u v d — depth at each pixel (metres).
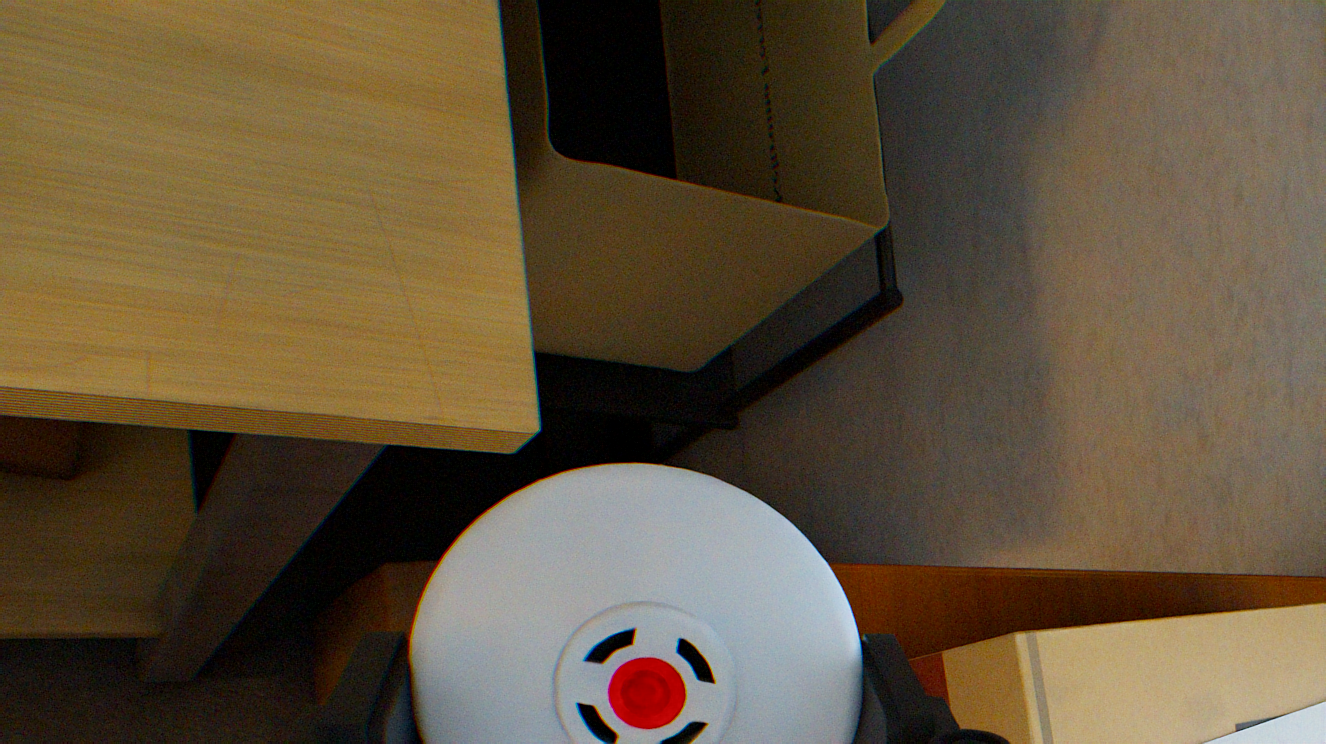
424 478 1.226
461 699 0.190
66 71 0.359
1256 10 0.651
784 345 1.052
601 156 0.846
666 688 0.190
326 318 0.395
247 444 0.559
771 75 0.770
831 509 1.012
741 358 1.113
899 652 0.217
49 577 0.853
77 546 0.863
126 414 0.376
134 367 0.364
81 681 1.049
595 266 0.693
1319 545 0.643
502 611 0.189
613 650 0.191
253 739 1.121
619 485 0.194
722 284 0.734
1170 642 0.429
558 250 0.670
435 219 0.418
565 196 0.613
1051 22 0.772
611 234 0.658
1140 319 0.731
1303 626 0.472
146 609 0.884
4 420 0.742
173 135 0.374
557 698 0.185
